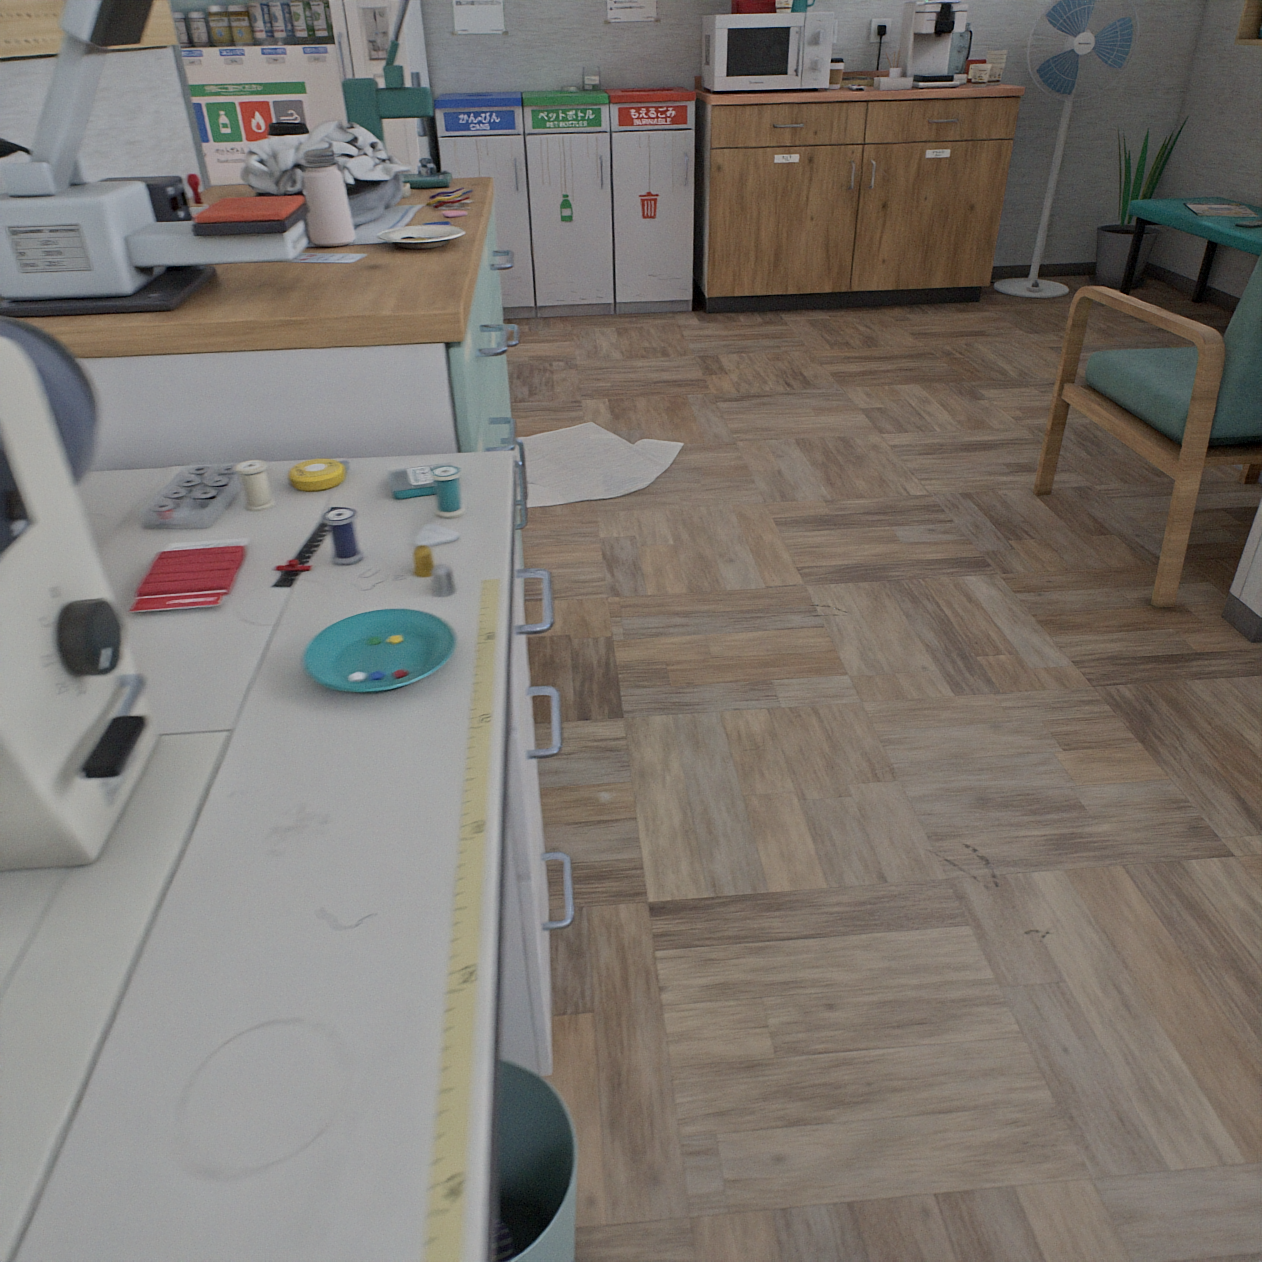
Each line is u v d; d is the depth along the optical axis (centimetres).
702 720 184.6
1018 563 234.0
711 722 184.0
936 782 168.4
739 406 331.6
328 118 357.0
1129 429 222.8
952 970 135.4
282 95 352.1
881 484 274.7
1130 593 221.0
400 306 99.1
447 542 85.0
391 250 123.5
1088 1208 108.3
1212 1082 120.6
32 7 116.1
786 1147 114.8
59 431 51.9
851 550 241.5
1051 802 163.6
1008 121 399.0
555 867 153.4
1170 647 202.2
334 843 54.2
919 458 290.0
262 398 100.7
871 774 170.5
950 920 142.9
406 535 86.5
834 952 138.5
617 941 140.9
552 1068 124.1
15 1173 38.9
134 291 101.5
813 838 157.6
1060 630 208.6
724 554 241.1
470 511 90.5
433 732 62.5
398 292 104.2
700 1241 106.2
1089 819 160.0
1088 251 476.5
